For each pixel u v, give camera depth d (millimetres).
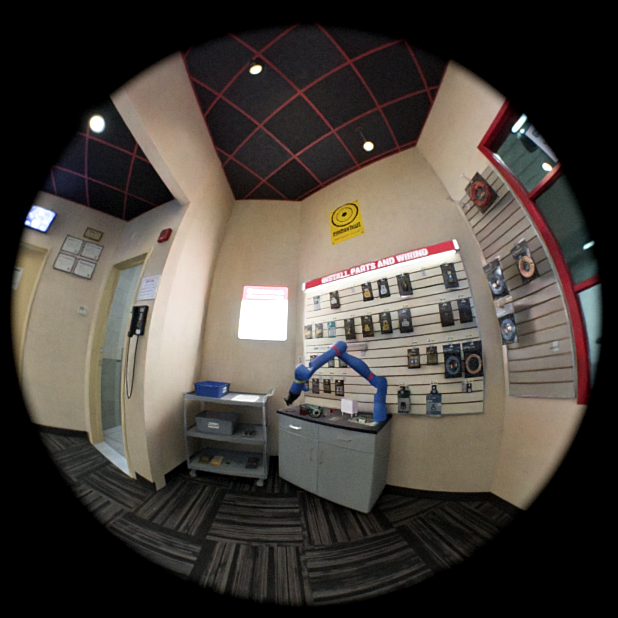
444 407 999
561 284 387
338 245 1973
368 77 802
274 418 1809
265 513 849
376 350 1450
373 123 1329
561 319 390
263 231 2421
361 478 896
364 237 1772
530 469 338
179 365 1464
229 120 1275
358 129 1424
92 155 622
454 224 1185
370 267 1592
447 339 1104
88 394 1031
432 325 1199
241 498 986
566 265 347
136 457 835
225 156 1755
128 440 881
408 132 1338
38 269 710
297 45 518
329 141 1636
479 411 825
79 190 869
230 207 2423
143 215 1612
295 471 1215
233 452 1570
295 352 2035
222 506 842
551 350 442
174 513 613
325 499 1032
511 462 497
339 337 1704
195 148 1263
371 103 1091
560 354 384
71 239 1027
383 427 1070
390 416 1194
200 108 1035
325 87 972
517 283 696
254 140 1591
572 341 312
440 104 807
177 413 1326
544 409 414
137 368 1037
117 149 730
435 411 932
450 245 1146
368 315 1579
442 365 1088
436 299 1212
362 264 1650
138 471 798
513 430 586
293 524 755
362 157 1817
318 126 1444
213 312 2039
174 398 1325
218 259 2229
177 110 787
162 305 1250
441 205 1273
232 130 1411
